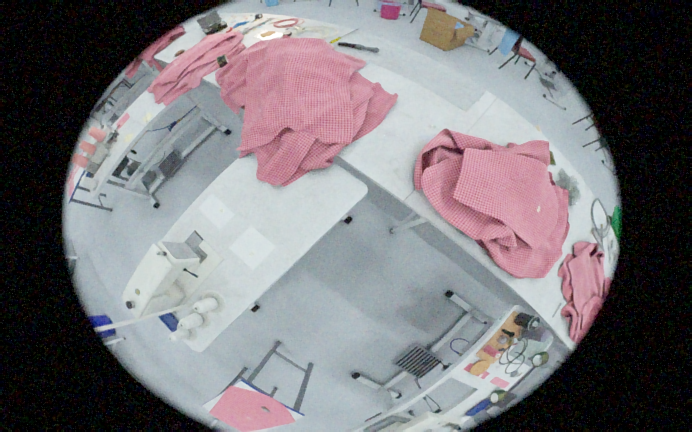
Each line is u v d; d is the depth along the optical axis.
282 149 0.836
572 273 0.737
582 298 0.690
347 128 0.838
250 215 0.888
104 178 0.959
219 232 0.878
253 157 0.934
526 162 0.712
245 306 0.822
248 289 0.835
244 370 1.390
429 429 0.658
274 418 0.748
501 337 0.748
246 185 0.911
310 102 0.817
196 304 0.604
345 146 0.888
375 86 0.918
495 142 0.889
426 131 0.899
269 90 0.817
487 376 0.724
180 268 0.670
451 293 1.486
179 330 0.635
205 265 0.854
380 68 0.976
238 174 0.921
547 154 0.705
